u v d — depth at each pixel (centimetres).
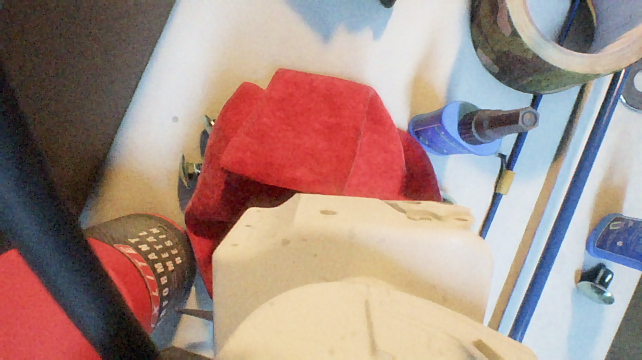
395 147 23.2
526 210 25.9
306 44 24.0
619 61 19.5
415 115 24.9
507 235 26.0
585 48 25.3
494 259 26.0
